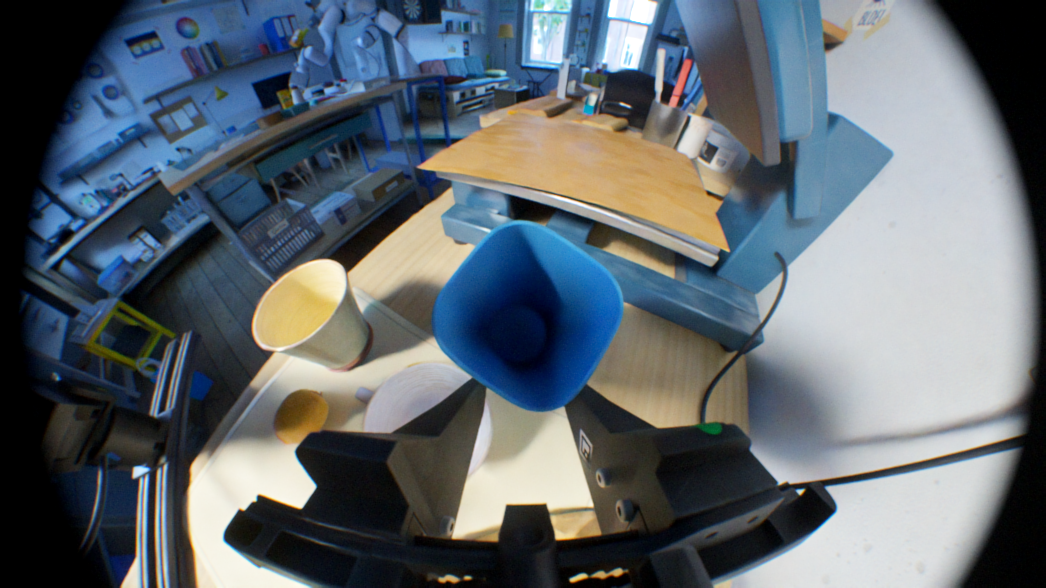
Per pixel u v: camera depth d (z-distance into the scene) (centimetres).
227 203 132.9
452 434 7.4
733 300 25.9
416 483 5.1
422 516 5.1
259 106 142.8
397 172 143.4
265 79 128.8
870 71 11.1
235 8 74.9
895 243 10.7
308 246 109.4
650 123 43.1
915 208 8.8
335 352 19.0
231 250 138.7
